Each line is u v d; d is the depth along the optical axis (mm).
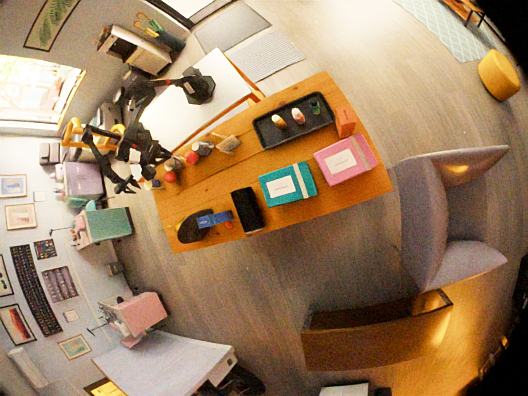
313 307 1389
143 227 2550
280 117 694
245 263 1779
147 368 1573
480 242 420
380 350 769
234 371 1985
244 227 785
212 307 2040
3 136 1582
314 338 1035
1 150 1555
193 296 2177
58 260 2154
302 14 1243
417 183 615
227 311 1936
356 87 1174
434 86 795
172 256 2286
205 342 2163
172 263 2301
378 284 1181
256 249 1713
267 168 818
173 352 1987
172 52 2138
